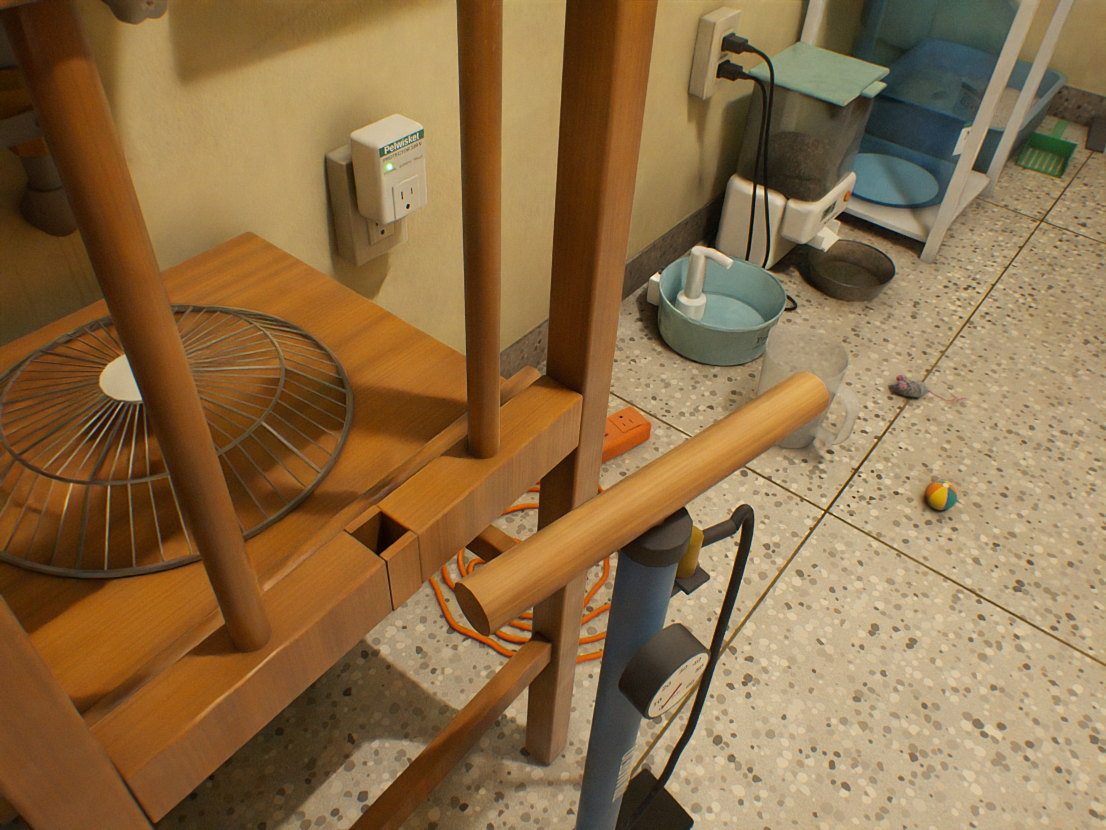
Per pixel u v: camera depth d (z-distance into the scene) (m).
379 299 0.981
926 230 1.624
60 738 0.311
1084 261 1.653
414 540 0.450
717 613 1.033
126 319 0.266
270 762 0.875
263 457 0.568
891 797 0.883
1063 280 1.601
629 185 0.459
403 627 0.996
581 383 0.531
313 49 0.757
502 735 0.909
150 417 0.297
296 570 0.430
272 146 0.770
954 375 1.383
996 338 1.460
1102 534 1.155
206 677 0.386
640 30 0.400
